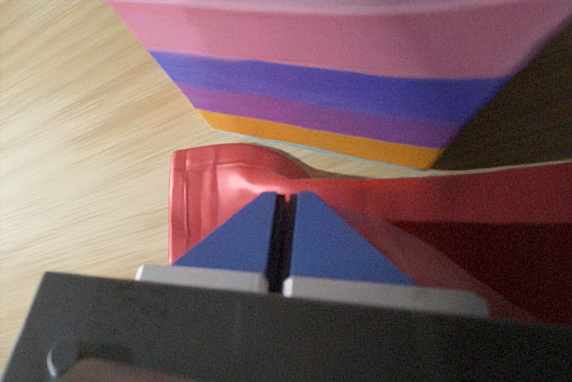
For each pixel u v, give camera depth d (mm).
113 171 305
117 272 301
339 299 90
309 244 105
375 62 129
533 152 211
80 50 320
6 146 352
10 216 348
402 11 106
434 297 85
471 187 208
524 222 204
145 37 162
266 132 235
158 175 289
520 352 62
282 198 120
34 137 339
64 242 323
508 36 110
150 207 291
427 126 165
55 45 331
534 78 212
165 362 75
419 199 214
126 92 302
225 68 167
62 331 85
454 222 212
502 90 215
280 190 237
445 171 221
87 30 318
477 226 209
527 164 211
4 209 351
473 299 83
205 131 275
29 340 87
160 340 78
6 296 348
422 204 214
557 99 210
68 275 93
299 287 94
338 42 124
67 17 327
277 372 68
